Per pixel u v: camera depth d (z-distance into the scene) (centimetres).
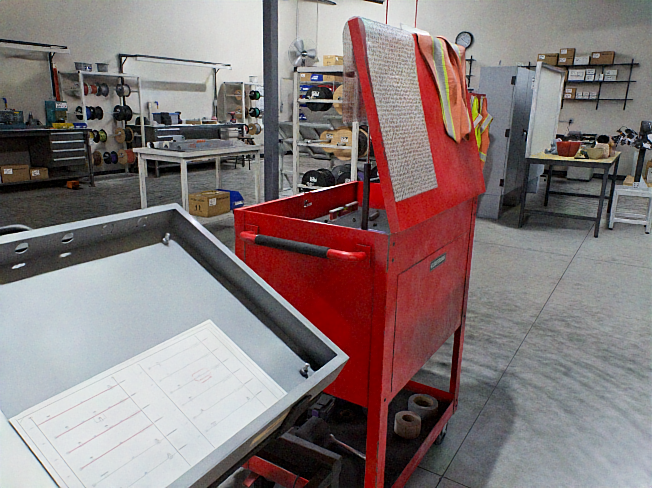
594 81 988.6
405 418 204.5
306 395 106.9
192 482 79.9
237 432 90.4
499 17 1082.3
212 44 1102.7
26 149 803.7
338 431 202.0
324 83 1325.9
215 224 599.7
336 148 462.1
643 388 271.1
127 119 904.1
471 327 338.5
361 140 460.2
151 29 970.2
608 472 208.7
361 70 128.9
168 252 133.9
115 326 107.4
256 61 1227.4
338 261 144.7
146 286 120.6
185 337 112.7
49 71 820.1
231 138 1194.9
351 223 193.5
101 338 103.5
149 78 982.3
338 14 1270.7
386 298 138.6
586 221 657.4
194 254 138.0
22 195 743.4
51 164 771.8
